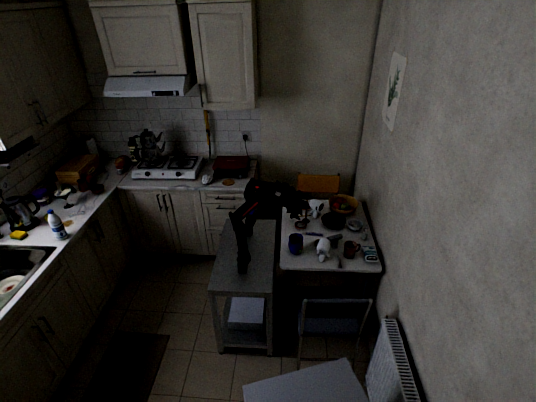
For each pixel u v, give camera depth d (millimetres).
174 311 2739
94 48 2606
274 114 2789
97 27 2224
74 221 2308
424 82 1516
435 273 1360
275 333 2537
